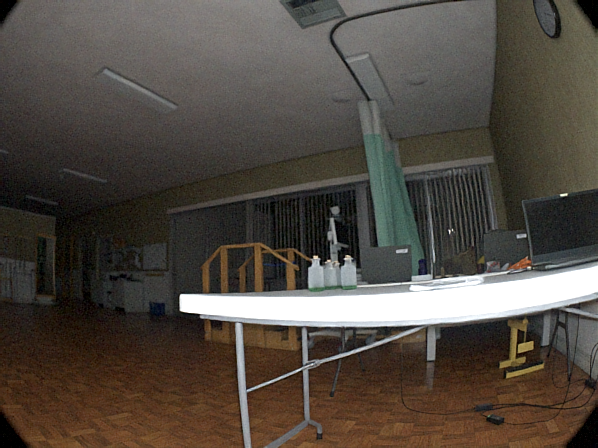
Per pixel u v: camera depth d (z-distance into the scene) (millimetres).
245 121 4529
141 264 7619
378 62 3190
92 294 8708
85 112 3652
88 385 1604
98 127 4146
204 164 6117
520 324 1688
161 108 3810
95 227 9092
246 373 2439
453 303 488
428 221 4823
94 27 2167
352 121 4617
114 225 8505
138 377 2028
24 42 1924
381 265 2183
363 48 2961
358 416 1466
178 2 2154
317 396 1854
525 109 2297
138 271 7628
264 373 2451
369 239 5207
